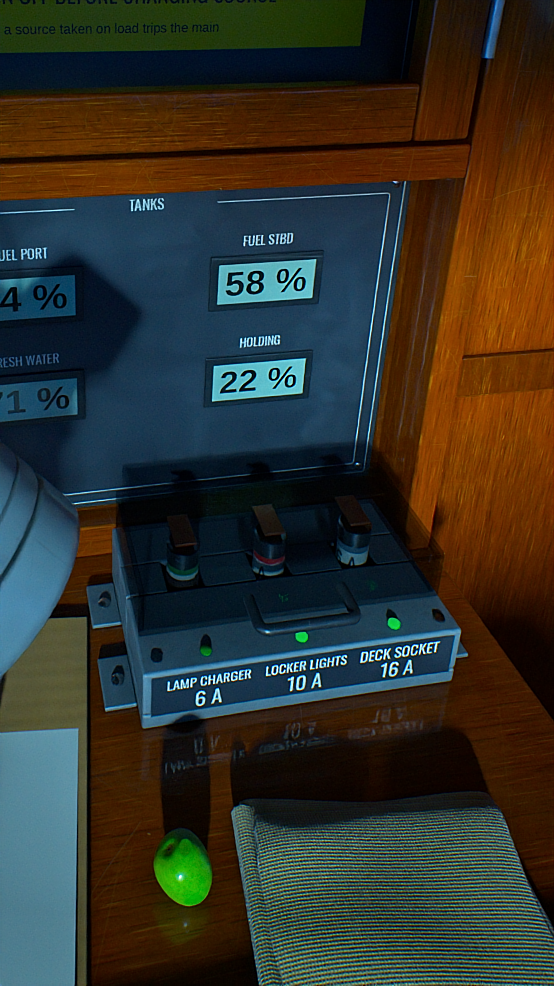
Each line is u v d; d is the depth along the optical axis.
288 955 0.373
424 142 0.498
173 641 0.485
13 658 0.223
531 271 0.746
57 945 0.381
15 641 0.222
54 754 0.463
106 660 0.519
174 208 0.526
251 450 0.614
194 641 0.485
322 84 0.470
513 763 0.468
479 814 0.428
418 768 0.464
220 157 0.467
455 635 0.498
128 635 0.516
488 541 0.870
